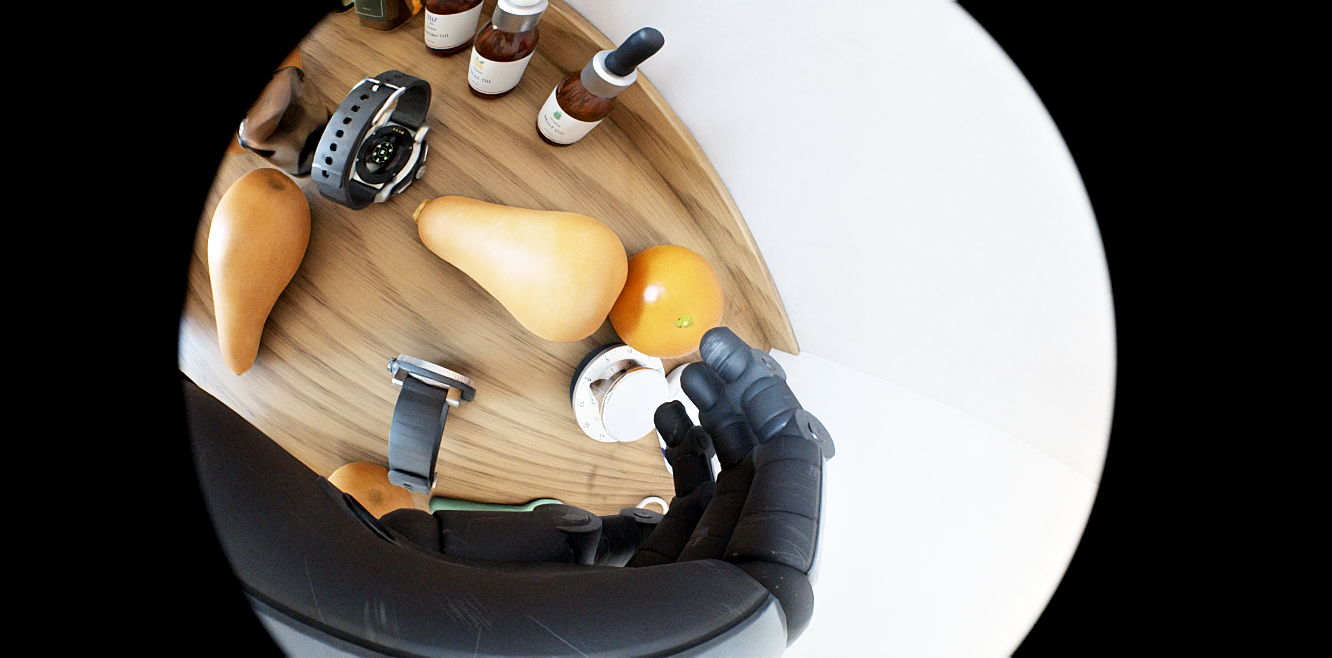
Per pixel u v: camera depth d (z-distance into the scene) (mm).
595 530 66
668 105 118
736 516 57
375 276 91
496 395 159
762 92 84
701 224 215
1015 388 72
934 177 57
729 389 84
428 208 85
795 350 333
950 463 150
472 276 108
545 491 204
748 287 268
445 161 94
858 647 107
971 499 110
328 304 73
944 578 88
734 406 92
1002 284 54
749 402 74
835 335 255
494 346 150
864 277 157
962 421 155
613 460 243
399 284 102
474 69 61
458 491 153
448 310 126
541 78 101
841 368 298
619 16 62
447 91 72
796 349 332
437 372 97
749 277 249
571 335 124
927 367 170
